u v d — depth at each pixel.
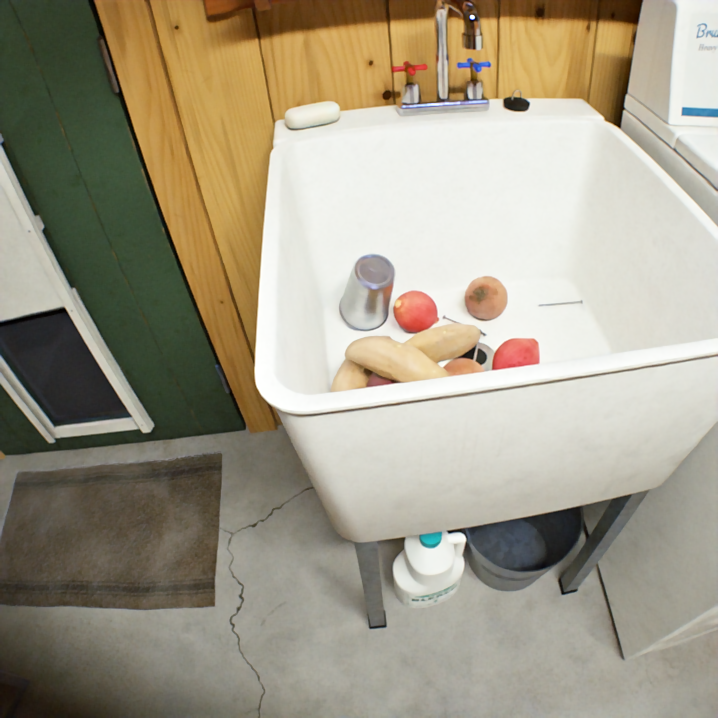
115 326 1.124
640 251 0.703
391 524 0.632
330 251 0.885
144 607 1.134
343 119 0.785
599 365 0.415
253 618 1.116
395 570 1.042
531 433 0.493
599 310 0.863
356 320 0.888
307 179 0.786
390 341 0.723
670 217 0.611
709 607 0.634
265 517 1.288
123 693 0.996
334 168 0.778
